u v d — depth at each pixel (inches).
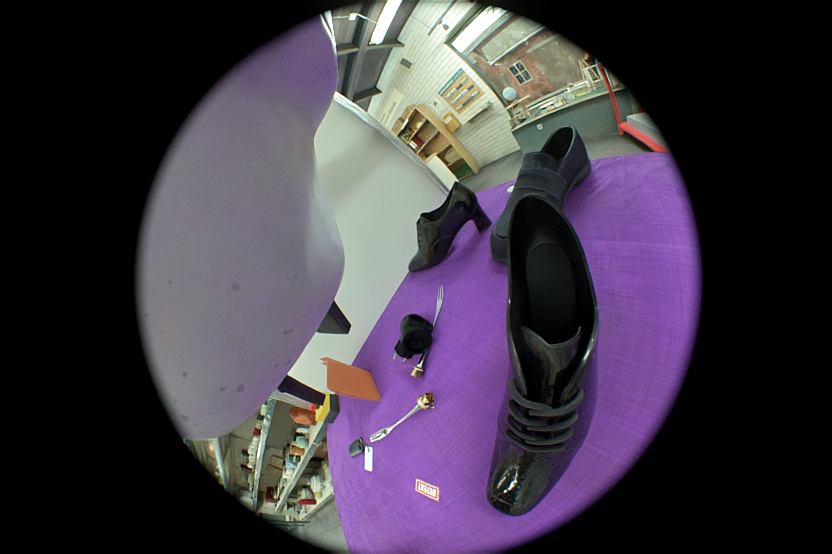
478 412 4.61
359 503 3.22
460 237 13.41
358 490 4.12
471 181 99.54
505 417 2.47
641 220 2.05
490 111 56.14
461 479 2.83
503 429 2.49
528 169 5.66
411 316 9.30
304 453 19.46
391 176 14.94
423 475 3.68
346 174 12.54
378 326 15.94
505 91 34.80
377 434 7.04
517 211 3.63
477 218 10.35
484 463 2.93
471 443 3.83
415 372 7.62
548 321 3.77
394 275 17.16
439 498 2.46
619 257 2.92
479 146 86.07
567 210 5.84
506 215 7.73
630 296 2.23
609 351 2.29
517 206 3.50
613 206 3.40
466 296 9.09
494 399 4.55
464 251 11.78
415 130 89.20
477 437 3.88
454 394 5.91
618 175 3.05
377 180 14.29
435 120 75.82
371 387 9.79
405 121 80.38
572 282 3.34
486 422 4.11
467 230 13.15
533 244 4.70
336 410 11.55
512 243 3.99
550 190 5.18
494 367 5.42
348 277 14.62
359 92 56.90
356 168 12.88
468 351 6.86
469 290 9.17
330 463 7.26
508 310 3.12
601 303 3.16
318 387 13.87
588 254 4.22
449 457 3.85
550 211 3.04
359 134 11.93
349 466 6.09
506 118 55.15
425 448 4.76
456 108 63.64
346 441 8.23
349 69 30.67
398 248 16.90
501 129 64.30
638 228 2.20
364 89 56.76
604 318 2.88
